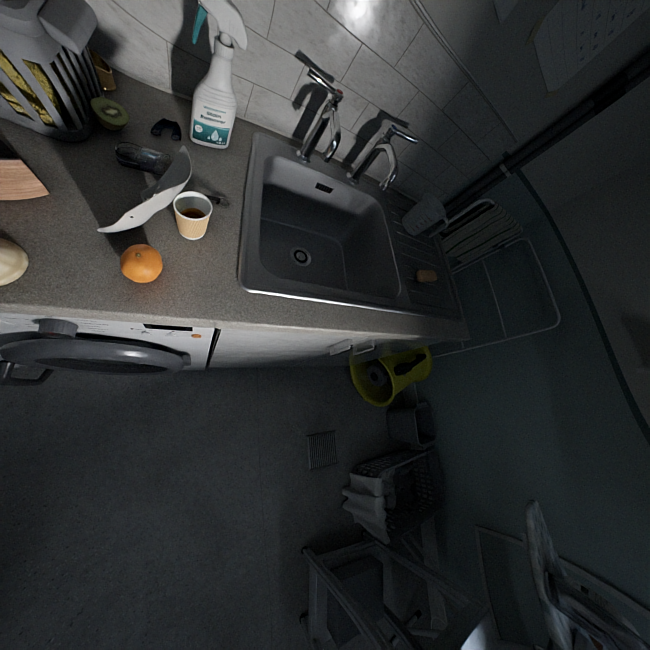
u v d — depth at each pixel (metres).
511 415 1.088
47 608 0.599
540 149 0.635
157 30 0.358
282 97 0.513
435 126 0.610
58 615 0.603
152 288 0.326
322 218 0.805
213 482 0.954
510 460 1.052
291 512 1.076
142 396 0.920
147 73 0.410
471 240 1.039
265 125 0.579
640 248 0.707
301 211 0.762
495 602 0.974
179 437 0.947
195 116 0.390
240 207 0.457
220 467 0.992
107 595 0.648
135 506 0.765
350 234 0.870
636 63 0.459
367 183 0.749
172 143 0.416
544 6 0.383
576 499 0.790
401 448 1.569
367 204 0.760
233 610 0.794
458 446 1.323
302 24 0.374
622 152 0.677
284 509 1.065
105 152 0.336
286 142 0.606
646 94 0.535
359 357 1.062
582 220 0.863
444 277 0.827
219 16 0.269
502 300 1.192
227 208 0.440
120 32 0.358
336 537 1.137
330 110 0.465
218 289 0.382
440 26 0.392
